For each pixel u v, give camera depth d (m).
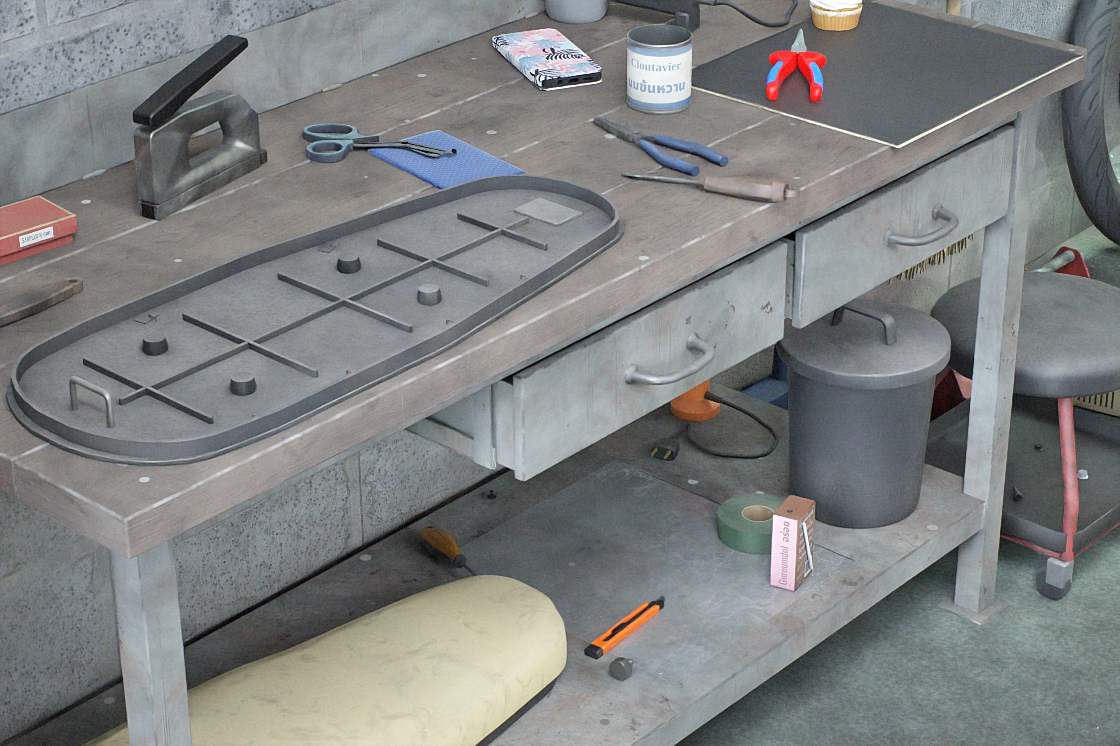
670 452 3.293
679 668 2.859
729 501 3.146
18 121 2.501
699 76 2.853
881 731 3.051
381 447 3.114
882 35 2.979
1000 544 3.453
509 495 3.223
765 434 3.371
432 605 2.821
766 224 2.529
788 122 2.729
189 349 2.214
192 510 2.009
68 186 2.572
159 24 2.616
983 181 2.930
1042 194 4.266
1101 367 3.227
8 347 2.232
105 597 2.824
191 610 2.936
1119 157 4.449
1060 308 3.358
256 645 2.906
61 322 2.278
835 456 3.093
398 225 2.463
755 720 3.073
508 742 2.729
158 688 2.101
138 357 2.200
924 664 3.184
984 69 2.870
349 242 2.426
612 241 2.426
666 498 3.215
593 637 2.919
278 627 2.941
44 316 2.290
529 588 2.866
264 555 3.006
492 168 2.604
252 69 2.728
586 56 2.881
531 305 2.307
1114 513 3.326
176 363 2.189
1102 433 3.563
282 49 2.754
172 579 2.073
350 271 2.358
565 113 2.757
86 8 2.537
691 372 2.495
